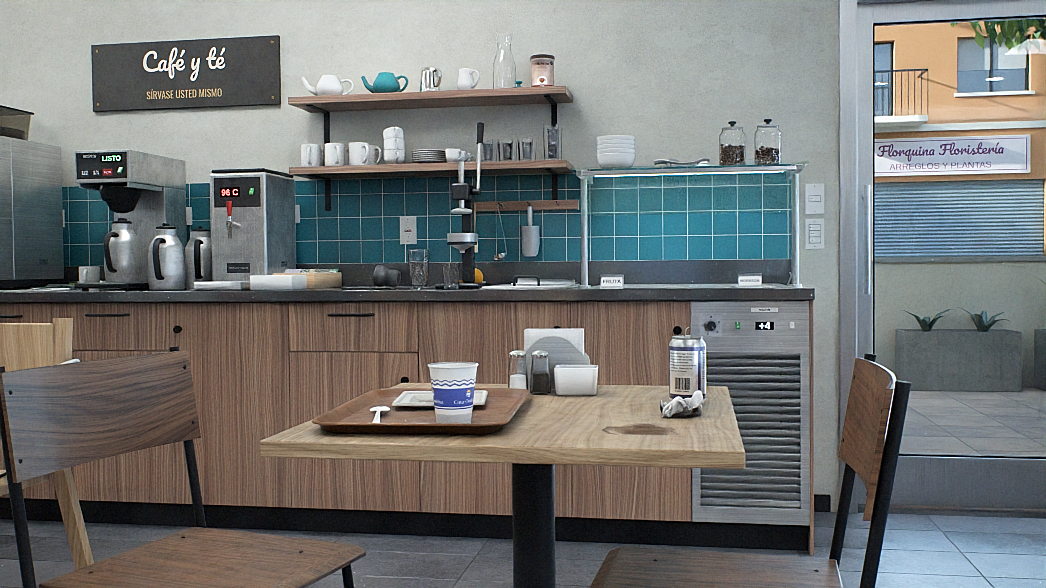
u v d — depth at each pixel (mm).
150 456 3685
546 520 1673
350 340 3537
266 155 4230
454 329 3470
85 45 4361
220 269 3884
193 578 1721
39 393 1755
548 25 4005
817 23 3824
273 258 3915
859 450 1690
